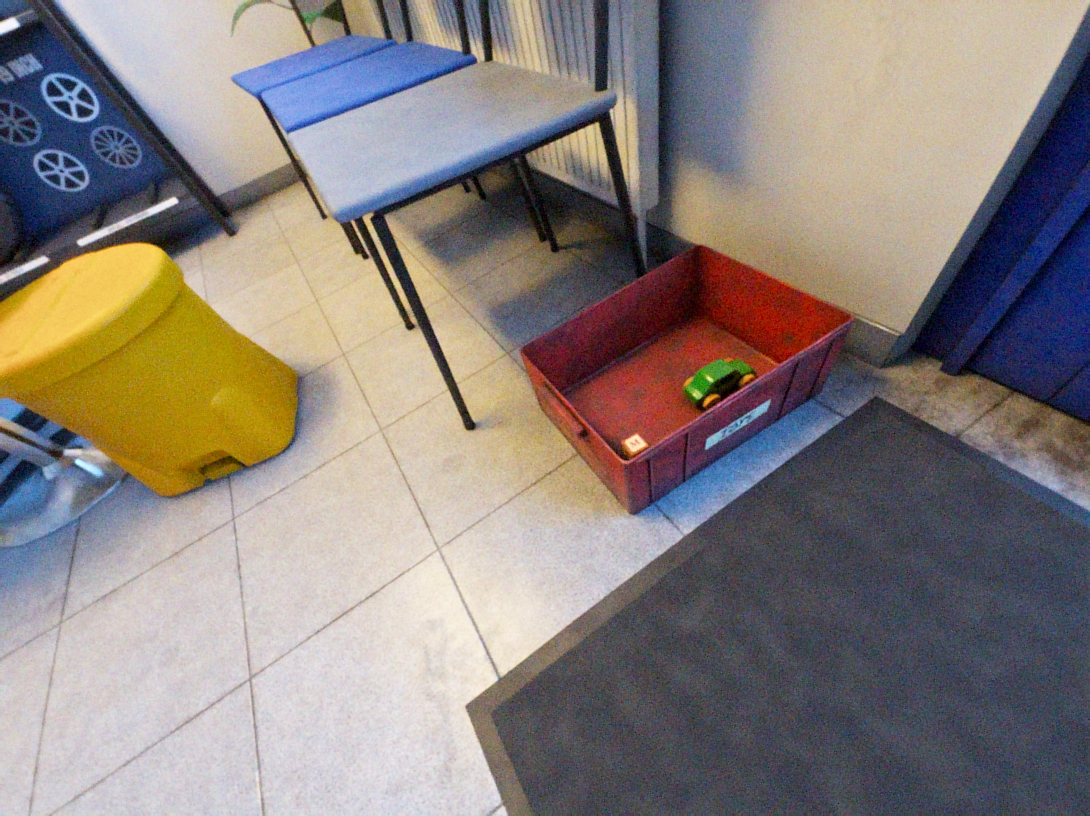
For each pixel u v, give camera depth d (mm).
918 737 463
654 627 579
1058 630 487
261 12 1734
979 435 636
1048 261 544
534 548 691
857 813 441
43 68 1554
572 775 510
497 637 624
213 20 1685
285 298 1416
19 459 1203
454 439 872
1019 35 425
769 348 785
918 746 459
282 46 1818
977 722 459
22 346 659
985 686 474
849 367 755
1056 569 520
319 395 1066
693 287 864
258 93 1137
